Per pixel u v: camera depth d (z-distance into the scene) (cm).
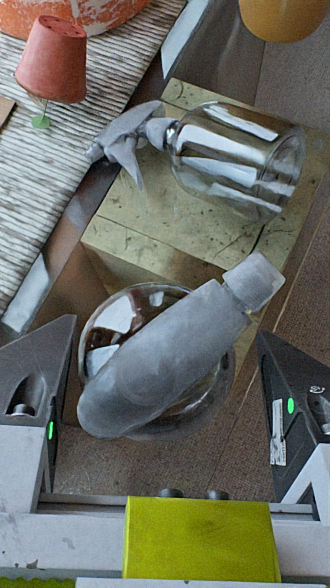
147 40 52.0
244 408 114.8
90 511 11.8
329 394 14.6
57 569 9.4
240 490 109.5
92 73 51.1
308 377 15.4
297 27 48.6
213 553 8.9
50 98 45.7
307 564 9.9
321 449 12.1
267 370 17.0
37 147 48.7
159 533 9.0
